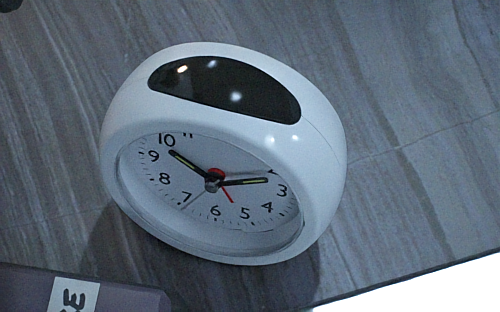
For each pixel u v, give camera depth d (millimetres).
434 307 484
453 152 523
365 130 528
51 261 486
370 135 526
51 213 498
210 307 477
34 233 492
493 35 561
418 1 571
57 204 501
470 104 538
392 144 524
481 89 543
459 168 519
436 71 548
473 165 520
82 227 495
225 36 554
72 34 551
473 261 497
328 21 561
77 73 539
